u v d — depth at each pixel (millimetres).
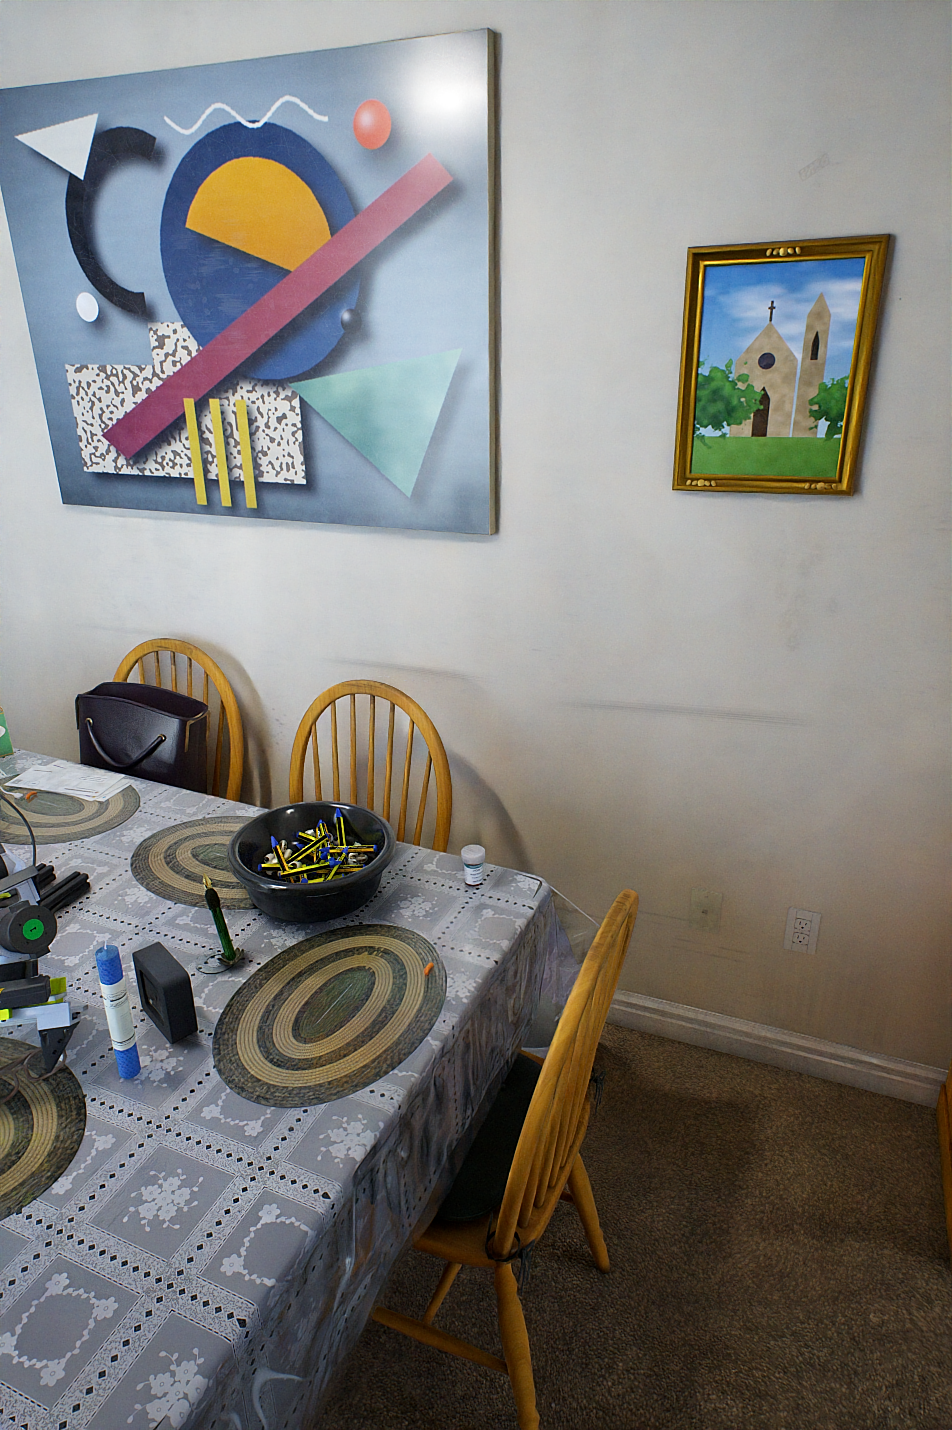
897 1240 1879
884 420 1715
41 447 2475
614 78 1679
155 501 2359
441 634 2228
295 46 1864
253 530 2321
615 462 1924
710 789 2114
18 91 2086
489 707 2253
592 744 2185
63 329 2272
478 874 1693
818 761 1996
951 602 1785
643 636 2039
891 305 1647
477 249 1839
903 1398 1614
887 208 1599
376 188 1870
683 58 1630
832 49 1551
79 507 2502
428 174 1823
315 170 1903
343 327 2002
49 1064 1261
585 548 2015
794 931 2161
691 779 2122
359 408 2057
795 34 1561
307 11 1832
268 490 2222
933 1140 2101
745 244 1676
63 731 2850
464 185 1805
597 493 1961
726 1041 2335
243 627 2445
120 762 2320
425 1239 1394
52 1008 1252
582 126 1725
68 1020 1251
